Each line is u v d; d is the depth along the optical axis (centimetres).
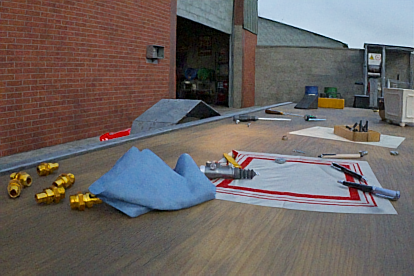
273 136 111.1
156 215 43.3
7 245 30.8
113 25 425.9
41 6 309.8
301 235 37.2
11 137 298.8
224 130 123.3
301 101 252.7
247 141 100.8
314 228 38.9
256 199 49.9
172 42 570.1
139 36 482.5
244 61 919.8
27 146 319.7
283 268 30.0
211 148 89.3
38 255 29.9
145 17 489.3
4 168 58.0
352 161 74.5
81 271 28.2
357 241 34.4
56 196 44.5
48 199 43.8
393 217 40.2
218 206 47.2
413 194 49.0
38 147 334.3
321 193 52.0
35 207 42.9
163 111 141.3
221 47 1047.4
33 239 33.3
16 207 42.0
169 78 574.1
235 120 150.0
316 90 883.2
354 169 67.0
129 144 93.2
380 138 110.8
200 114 173.4
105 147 86.2
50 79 340.5
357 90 881.9
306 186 56.0
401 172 63.6
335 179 59.8
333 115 199.7
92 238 35.4
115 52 438.1
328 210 44.5
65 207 44.0
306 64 939.7
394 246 32.0
